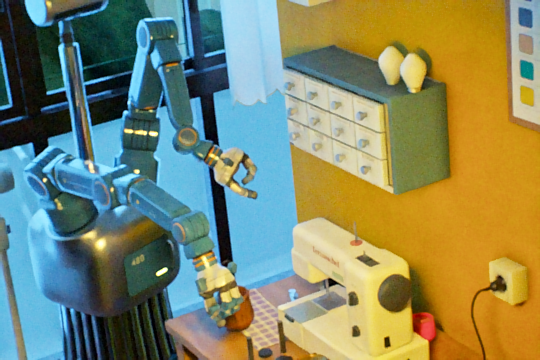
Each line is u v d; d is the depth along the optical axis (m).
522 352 2.963
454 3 2.831
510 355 3.009
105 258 3.478
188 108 3.394
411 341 2.959
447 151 2.996
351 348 2.968
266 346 3.166
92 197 3.223
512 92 2.716
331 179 3.537
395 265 2.873
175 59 3.411
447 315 3.203
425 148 2.959
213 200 4.876
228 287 2.929
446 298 3.186
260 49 4.620
